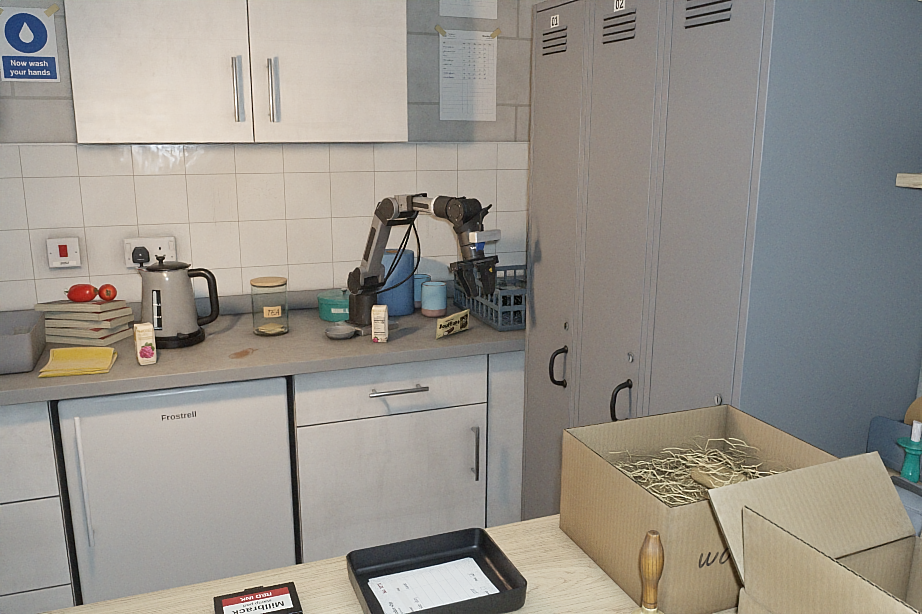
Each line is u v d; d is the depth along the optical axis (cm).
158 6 197.0
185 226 238.8
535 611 95.2
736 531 78.3
